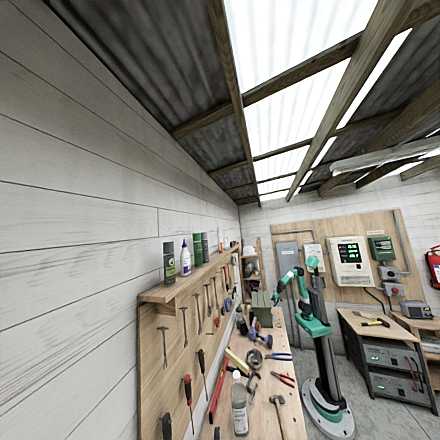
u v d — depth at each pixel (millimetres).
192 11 427
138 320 482
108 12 406
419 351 1339
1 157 271
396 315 1668
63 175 354
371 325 1593
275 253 2378
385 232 1856
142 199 579
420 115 750
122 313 445
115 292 433
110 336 405
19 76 306
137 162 579
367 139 1150
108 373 389
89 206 398
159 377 522
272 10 437
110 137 484
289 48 532
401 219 1807
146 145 640
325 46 540
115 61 522
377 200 1931
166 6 414
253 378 960
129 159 545
